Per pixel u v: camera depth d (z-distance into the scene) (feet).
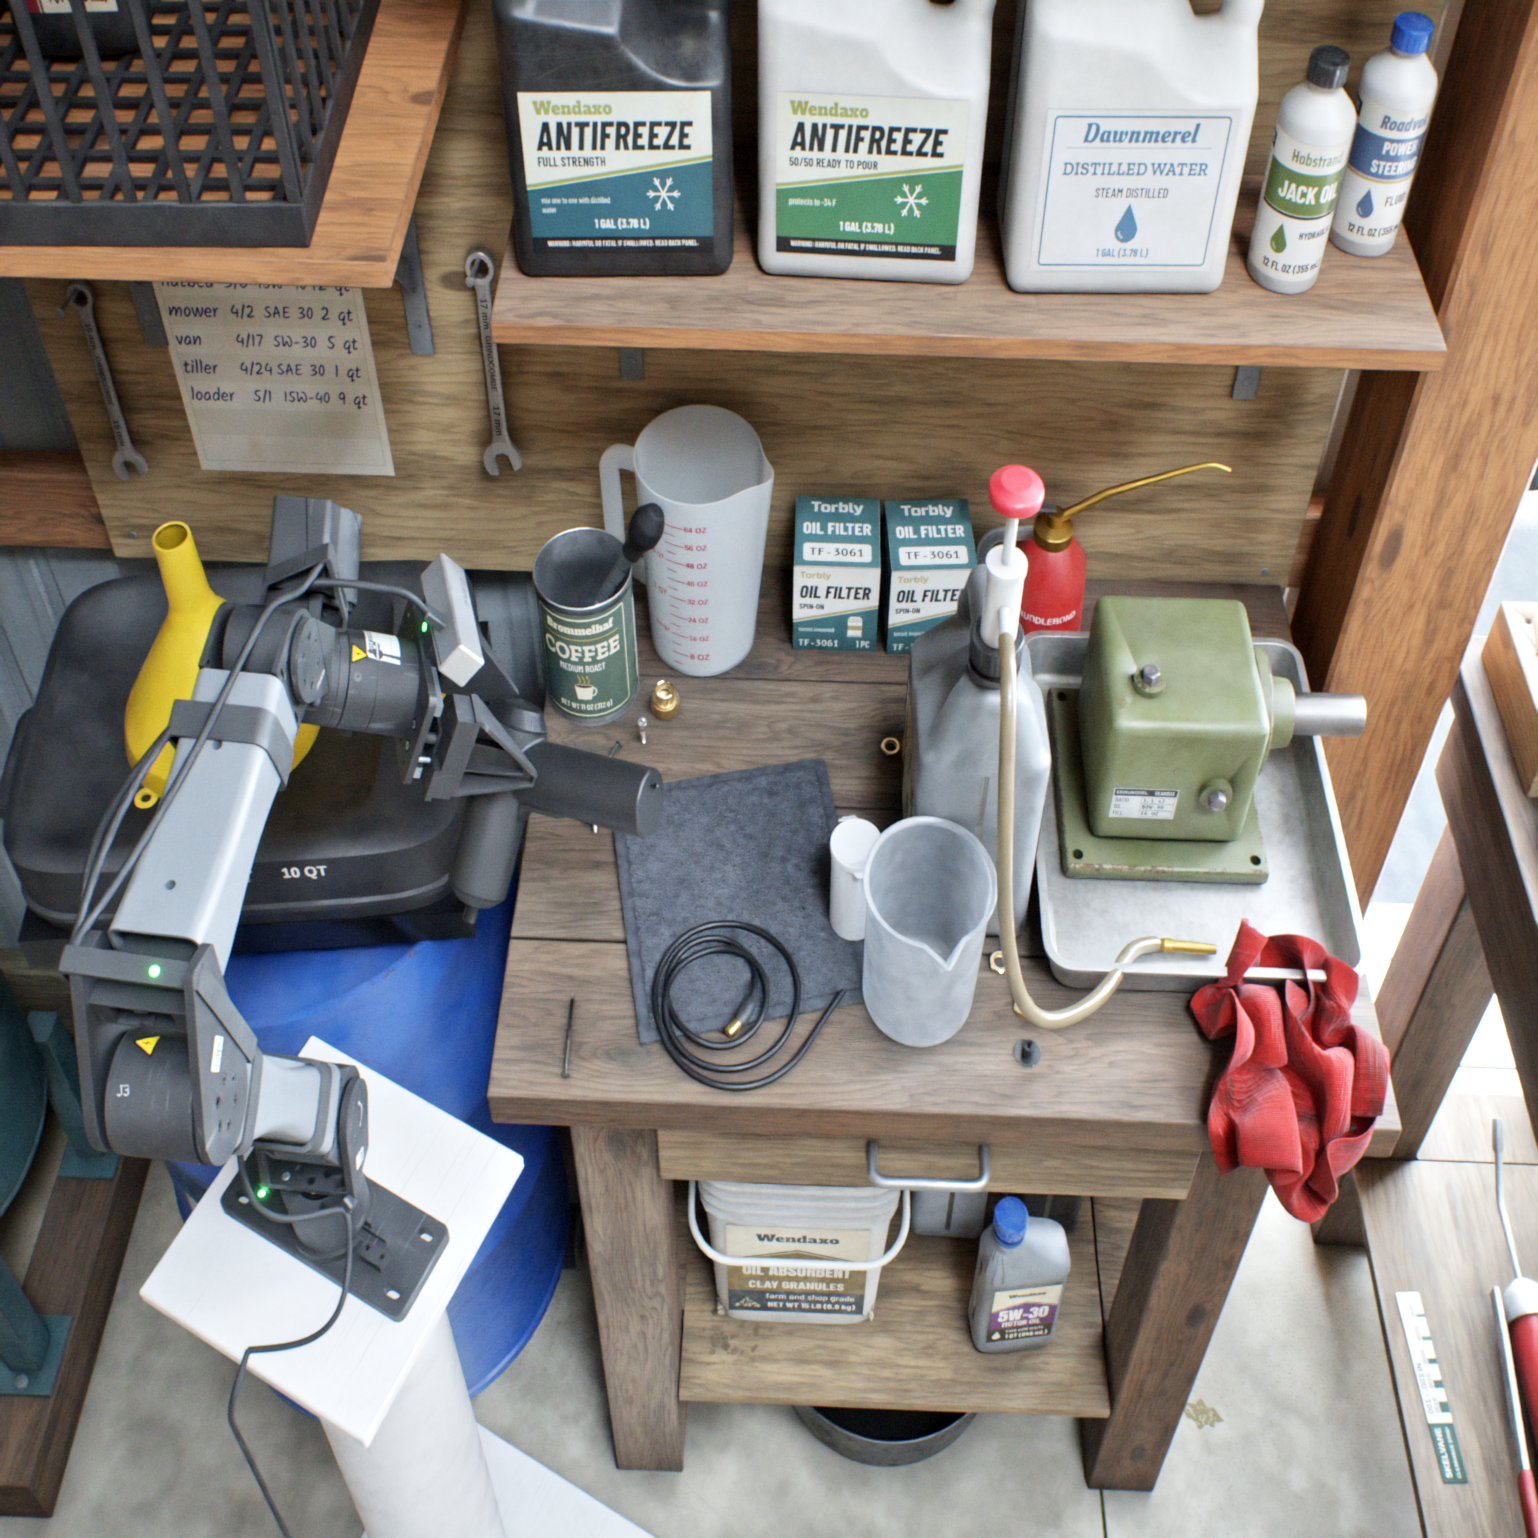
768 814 5.113
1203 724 4.672
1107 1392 6.315
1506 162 4.292
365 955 4.979
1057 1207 6.549
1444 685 5.508
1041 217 4.250
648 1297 5.804
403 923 4.871
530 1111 4.575
